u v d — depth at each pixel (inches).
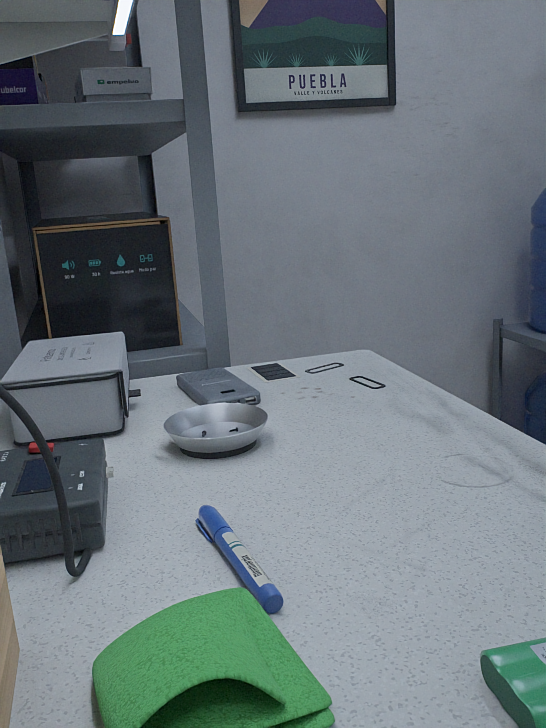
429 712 13.06
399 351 85.41
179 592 17.48
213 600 14.95
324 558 18.59
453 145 80.90
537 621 15.45
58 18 28.59
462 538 19.13
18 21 28.64
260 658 13.56
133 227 40.75
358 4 74.02
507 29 79.29
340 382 34.48
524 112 82.23
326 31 73.83
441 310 85.57
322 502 21.82
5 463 22.34
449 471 23.45
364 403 31.05
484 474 23.04
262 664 13.32
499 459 24.14
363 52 75.36
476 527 19.67
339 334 82.80
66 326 41.01
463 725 12.70
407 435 26.92
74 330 41.20
